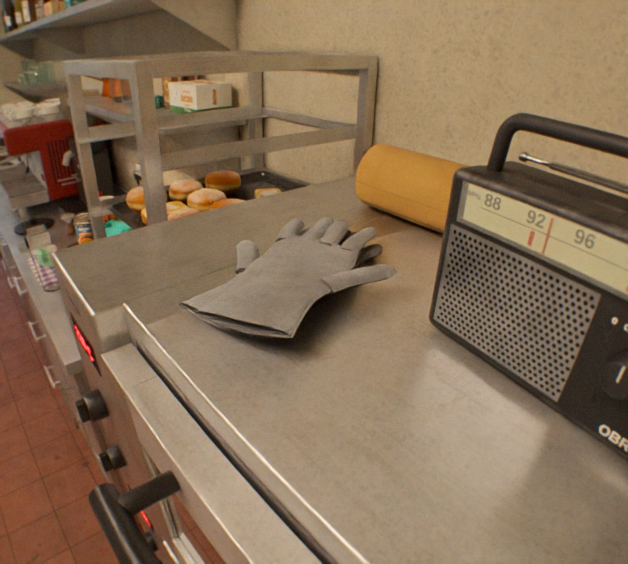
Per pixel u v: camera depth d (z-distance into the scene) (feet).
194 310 1.269
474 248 1.027
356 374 1.074
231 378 1.051
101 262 1.556
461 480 0.806
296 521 0.814
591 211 0.788
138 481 1.767
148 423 1.066
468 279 1.067
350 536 0.709
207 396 0.995
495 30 2.033
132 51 5.360
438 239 1.794
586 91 1.815
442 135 2.488
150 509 1.814
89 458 6.181
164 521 1.496
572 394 0.888
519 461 0.841
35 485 5.680
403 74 2.542
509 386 1.037
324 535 0.744
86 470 5.991
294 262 1.381
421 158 1.785
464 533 0.709
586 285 0.808
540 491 0.776
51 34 6.343
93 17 4.882
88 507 5.471
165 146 5.356
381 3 2.473
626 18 1.583
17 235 5.978
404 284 1.463
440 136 2.500
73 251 1.633
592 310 0.807
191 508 1.009
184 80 4.146
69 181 6.696
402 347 1.169
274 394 1.008
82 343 1.617
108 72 2.011
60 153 6.429
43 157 6.288
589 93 1.808
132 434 1.318
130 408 1.179
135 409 1.121
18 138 5.933
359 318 1.285
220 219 1.926
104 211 3.112
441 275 1.144
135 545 0.844
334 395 1.010
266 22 3.290
